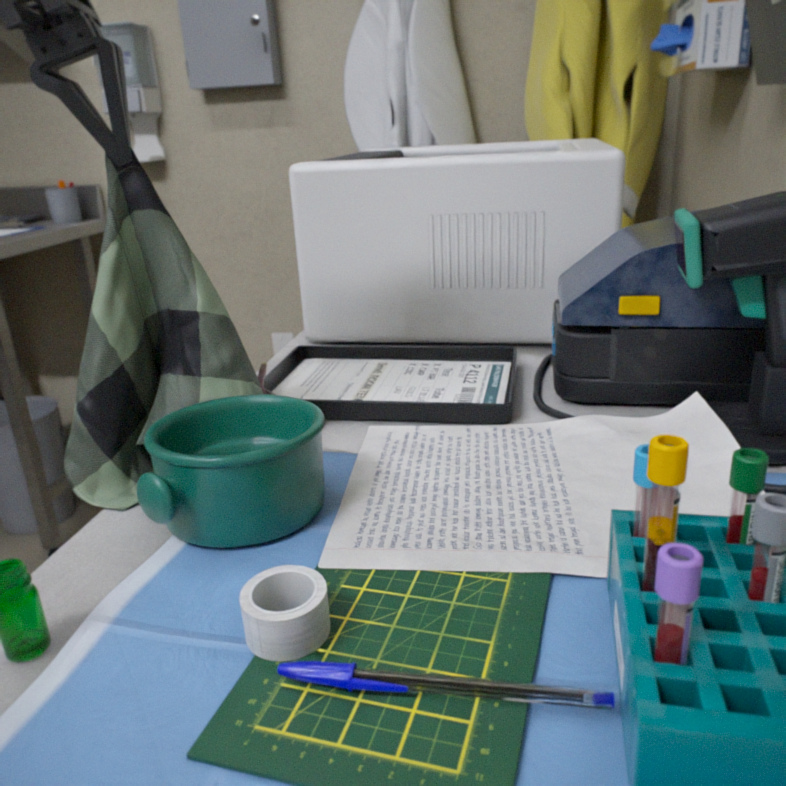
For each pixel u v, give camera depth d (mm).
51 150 2127
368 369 738
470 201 748
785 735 236
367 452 560
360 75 1881
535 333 785
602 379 617
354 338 829
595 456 532
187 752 294
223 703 318
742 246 476
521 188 733
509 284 771
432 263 778
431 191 752
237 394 532
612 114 1656
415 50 1693
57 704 327
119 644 361
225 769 289
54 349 2377
